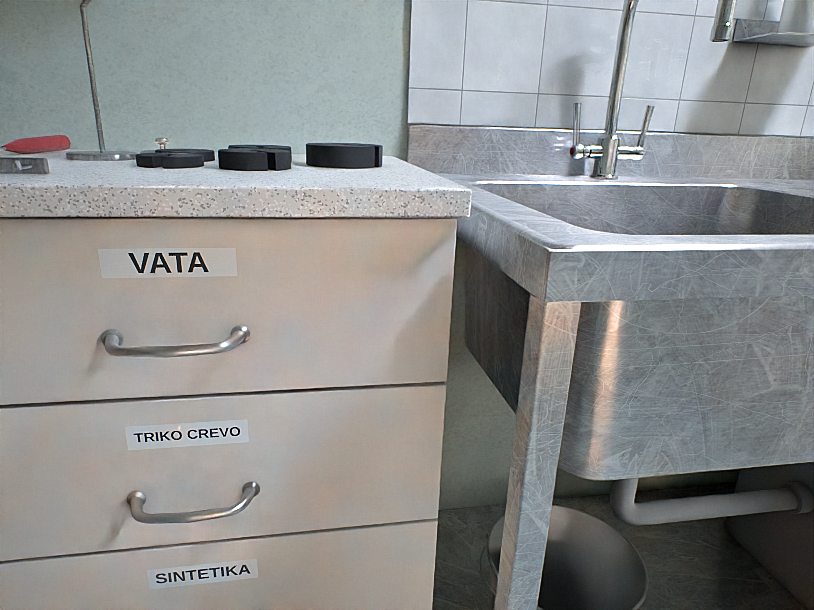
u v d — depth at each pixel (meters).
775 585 1.106
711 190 1.026
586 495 1.397
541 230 0.520
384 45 0.971
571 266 0.454
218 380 0.602
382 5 0.950
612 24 1.021
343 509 0.687
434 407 0.662
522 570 0.585
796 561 1.076
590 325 0.559
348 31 0.954
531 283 0.484
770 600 1.076
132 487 0.626
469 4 0.967
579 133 1.019
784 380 0.611
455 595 1.063
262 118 0.975
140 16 0.893
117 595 0.669
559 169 1.087
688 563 1.161
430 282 0.608
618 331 0.550
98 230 0.530
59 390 0.575
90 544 0.640
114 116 0.933
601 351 0.562
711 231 1.051
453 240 0.597
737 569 1.149
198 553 0.670
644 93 1.075
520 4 0.982
